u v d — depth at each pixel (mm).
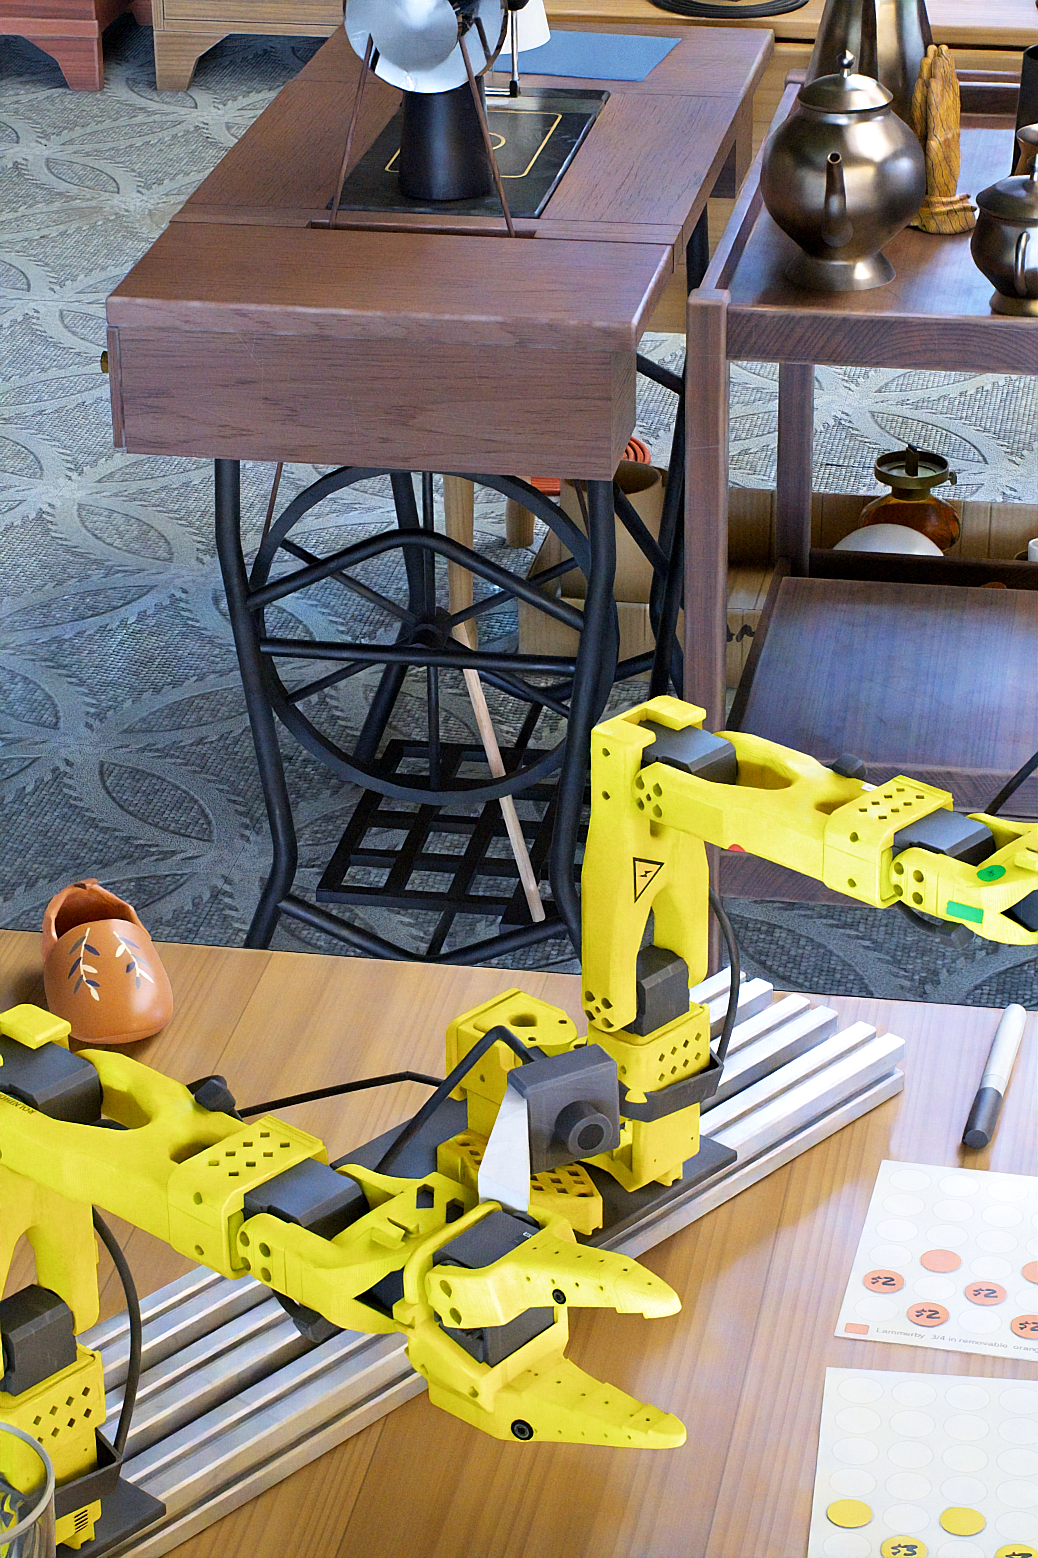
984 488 4597
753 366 4993
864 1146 1849
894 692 3231
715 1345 1699
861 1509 1588
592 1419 1212
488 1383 1226
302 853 3751
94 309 5232
